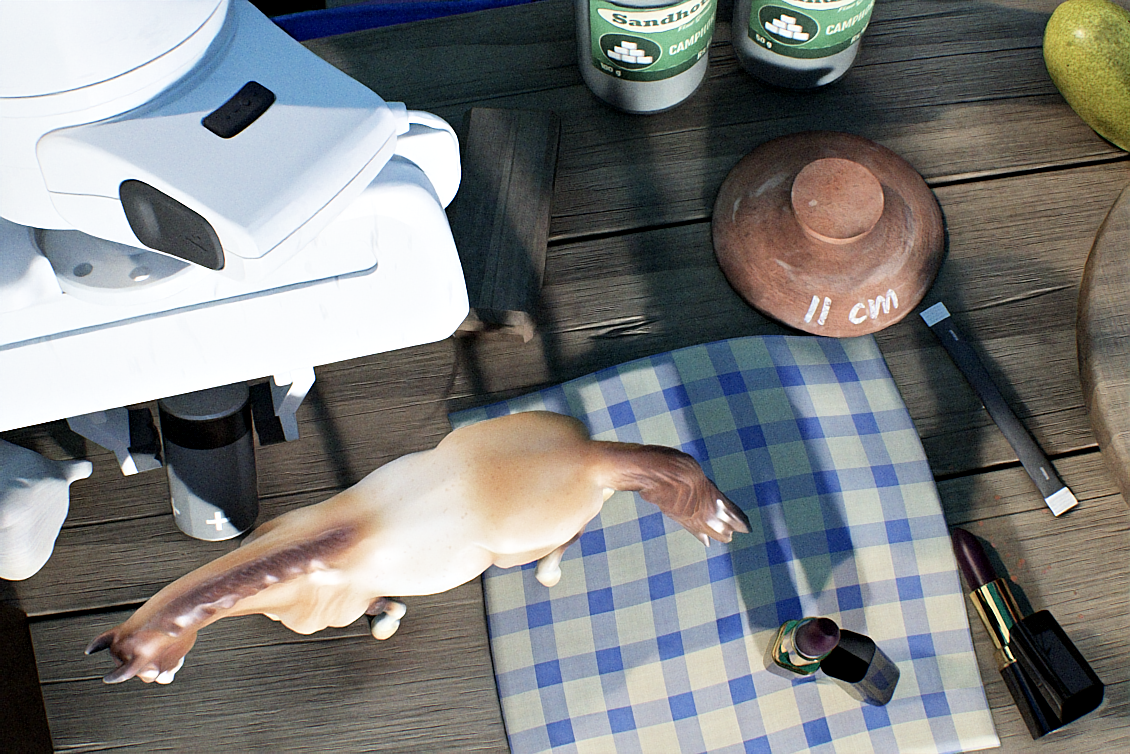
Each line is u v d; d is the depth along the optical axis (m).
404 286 0.429
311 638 0.552
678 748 0.525
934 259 0.596
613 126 0.639
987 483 0.561
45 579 0.567
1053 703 0.480
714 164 0.628
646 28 0.568
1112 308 0.505
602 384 0.586
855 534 0.554
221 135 0.329
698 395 0.580
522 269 0.569
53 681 0.549
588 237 0.619
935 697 0.526
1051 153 0.621
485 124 0.598
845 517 0.556
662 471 0.464
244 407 0.464
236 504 0.480
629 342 0.595
